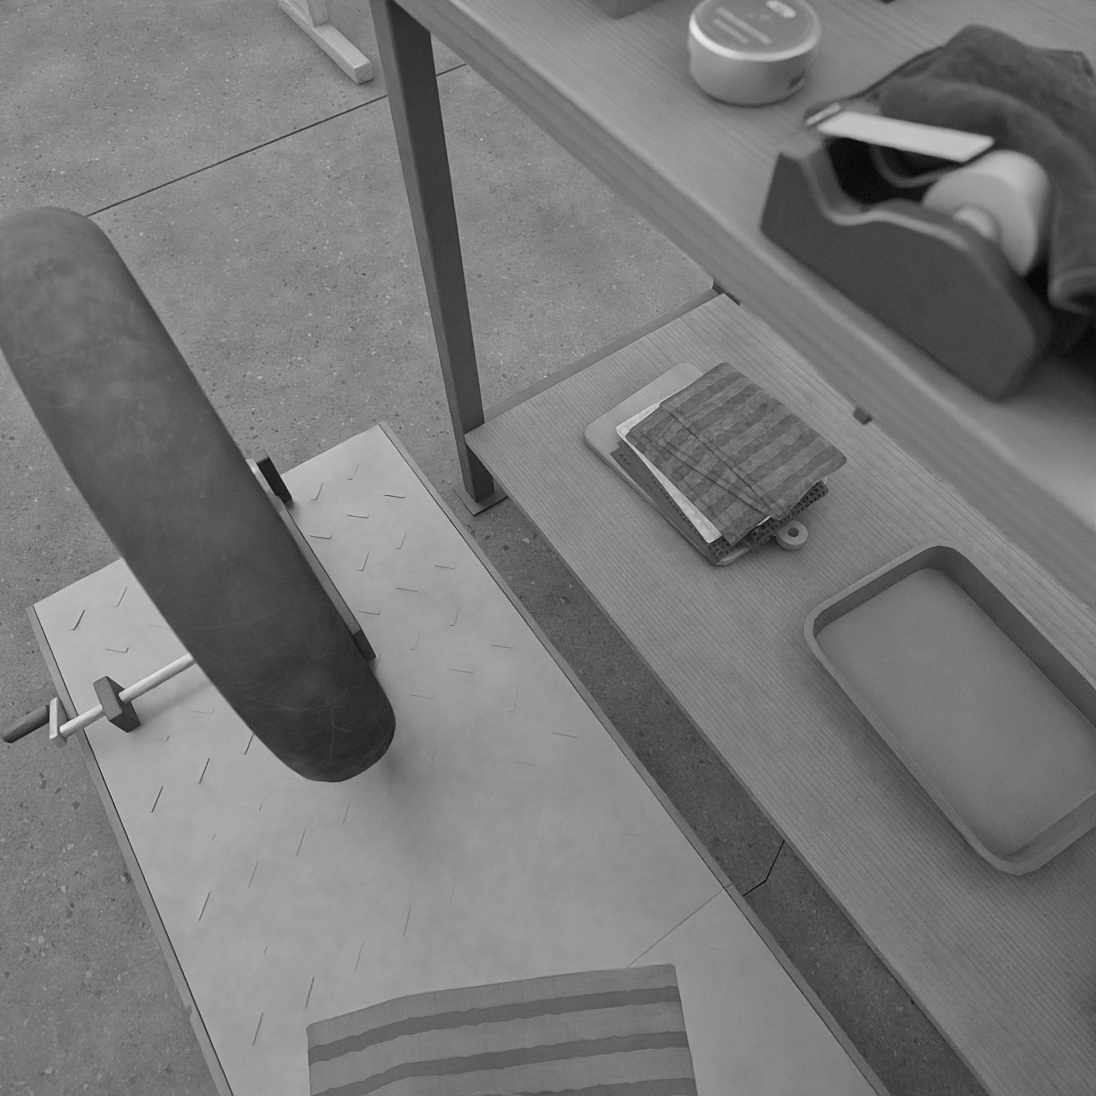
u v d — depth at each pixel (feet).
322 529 3.795
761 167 1.476
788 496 3.464
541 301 5.351
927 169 1.270
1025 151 1.090
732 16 1.543
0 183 6.084
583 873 3.023
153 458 1.742
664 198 1.510
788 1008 2.793
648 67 1.640
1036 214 1.059
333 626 2.019
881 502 3.746
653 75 1.626
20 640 4.213
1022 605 3.473
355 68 6.501
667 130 1.536
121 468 1.726
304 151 6.198
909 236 1.143
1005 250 1.109
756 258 1.381
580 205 5.819
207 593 1.803
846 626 3.428
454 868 3.041
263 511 1.873
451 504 4.574
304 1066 2.739
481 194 5.903
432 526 3.790
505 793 3.174
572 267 5.504
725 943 2.892
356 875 3.036
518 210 5.807
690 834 3.083
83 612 3.606
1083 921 2.863
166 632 3.549
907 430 1.289
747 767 3.156
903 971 2.798
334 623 2.025
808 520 3.706
